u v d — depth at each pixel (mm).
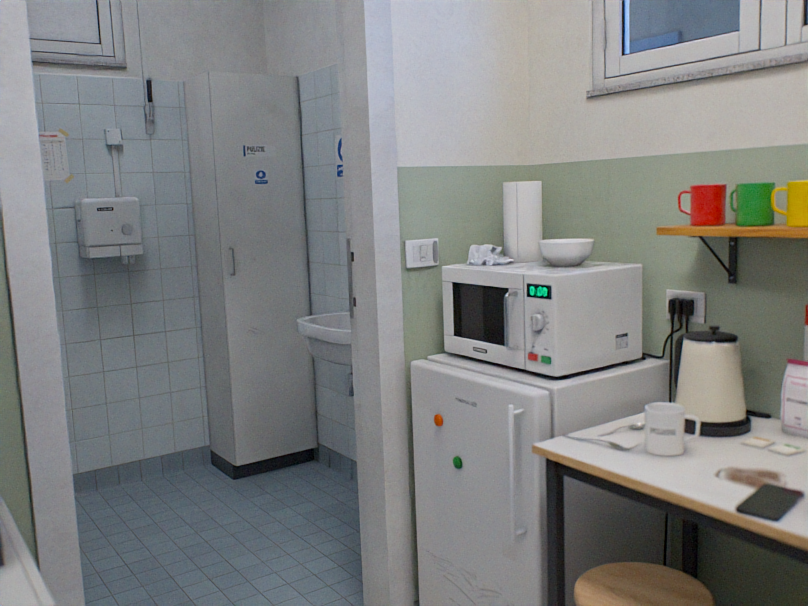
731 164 1925
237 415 3677
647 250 2160
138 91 3631
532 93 2457
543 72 2409
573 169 2350
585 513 1971
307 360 3863
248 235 3629
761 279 1893
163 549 3024
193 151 3721
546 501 1782
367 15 2102
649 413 1665
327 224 3631
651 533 2132
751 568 1999
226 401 3715
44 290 1707
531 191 2224
